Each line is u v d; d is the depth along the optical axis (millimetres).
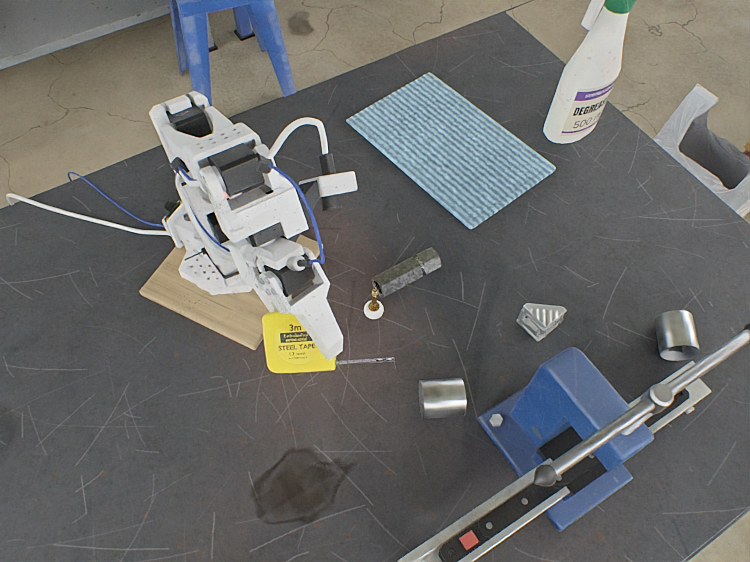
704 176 1507
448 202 826
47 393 679
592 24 723
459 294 756
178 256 765
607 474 632
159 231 774
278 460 645
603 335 730
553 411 570
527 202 834
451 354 713
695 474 646
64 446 648
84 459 642
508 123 912
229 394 682
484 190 838
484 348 718
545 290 761
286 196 457
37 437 653
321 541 605
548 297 756
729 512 626
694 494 635
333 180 495
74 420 663
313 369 509
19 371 691
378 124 899
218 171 434
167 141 532
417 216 817
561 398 545
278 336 507
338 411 675
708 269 783
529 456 641
